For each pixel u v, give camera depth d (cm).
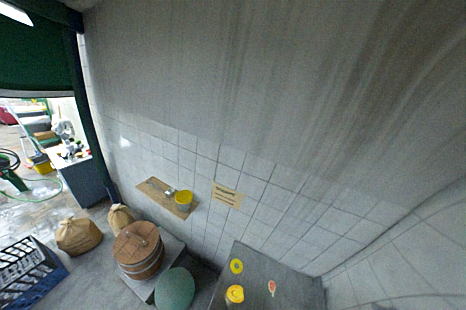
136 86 78.1
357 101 35.9
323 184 49.7
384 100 32.4
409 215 37.1
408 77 28.0
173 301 75.1
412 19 24.5
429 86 26.8
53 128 114.8
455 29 23.1
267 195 63.8
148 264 82.1
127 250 78.6
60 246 96.5
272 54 41.8
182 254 132.3
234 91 52.5
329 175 47.5
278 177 57.7
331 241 56.7
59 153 134.5
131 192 151.8
